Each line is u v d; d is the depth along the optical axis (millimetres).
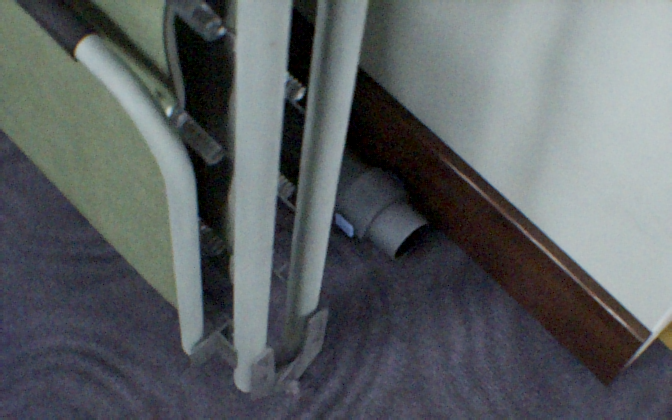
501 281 892
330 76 539
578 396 868
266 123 516
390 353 876
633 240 728
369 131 890
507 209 825
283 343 877
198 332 756
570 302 828
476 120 782
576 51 632
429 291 897
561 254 813
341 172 881
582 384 872
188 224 619
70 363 865
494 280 902
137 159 696
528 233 819
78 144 770
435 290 897
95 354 868
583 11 601
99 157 755
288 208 919
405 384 868
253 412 856
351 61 532
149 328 877
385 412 859
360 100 878
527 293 869
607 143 673
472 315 890
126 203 776
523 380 872
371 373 870
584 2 595
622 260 757
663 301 751
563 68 655
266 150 537
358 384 866
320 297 892
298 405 859
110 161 743
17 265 893
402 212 870
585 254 793
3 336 871
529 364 877
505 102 734
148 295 887
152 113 558
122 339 873
